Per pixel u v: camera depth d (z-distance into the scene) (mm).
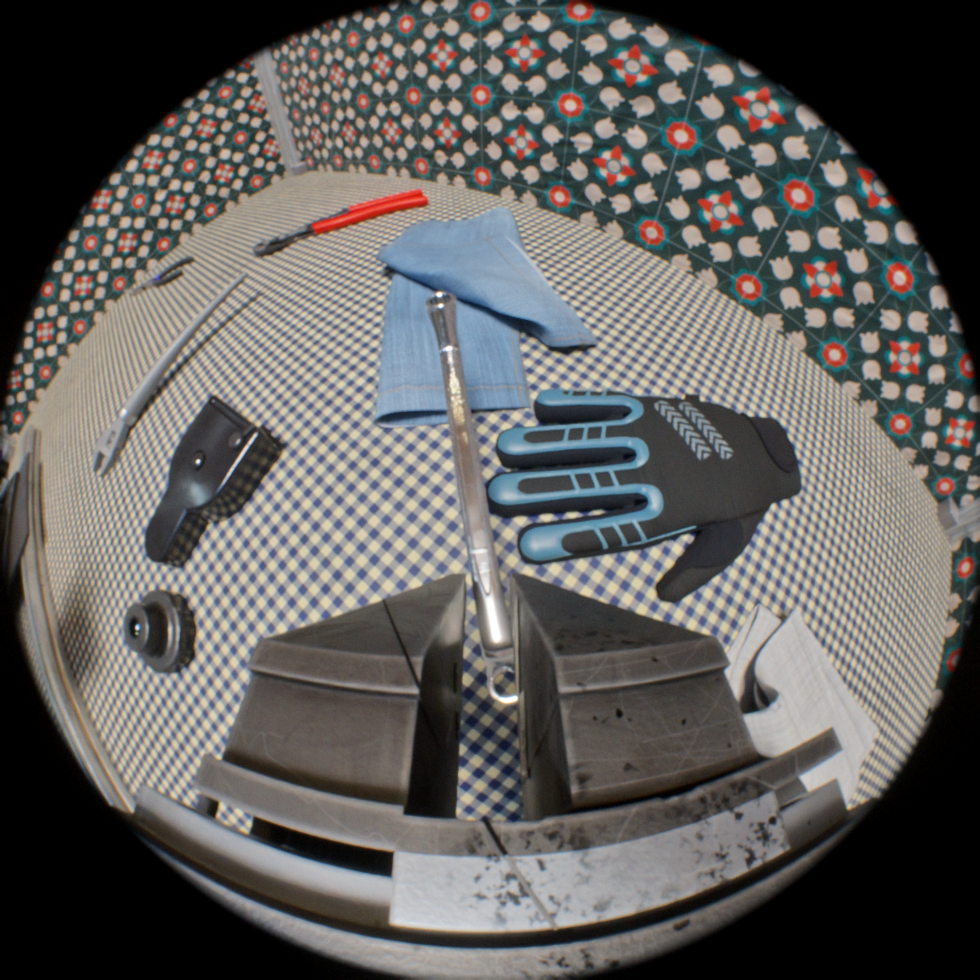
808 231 182
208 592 188
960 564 158
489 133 301
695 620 184
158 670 147
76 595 173
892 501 211
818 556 195
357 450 228
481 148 328
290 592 191
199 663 168
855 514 207
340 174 477
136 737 135
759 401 249
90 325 348
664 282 308
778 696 120
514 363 250
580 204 333
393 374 229
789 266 225
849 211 133
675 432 206
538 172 323
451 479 219
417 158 388
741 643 174
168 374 270
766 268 247
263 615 184
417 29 172
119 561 191
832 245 172
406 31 177
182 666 162
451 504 213
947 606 157
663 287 304
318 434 233
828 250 179
